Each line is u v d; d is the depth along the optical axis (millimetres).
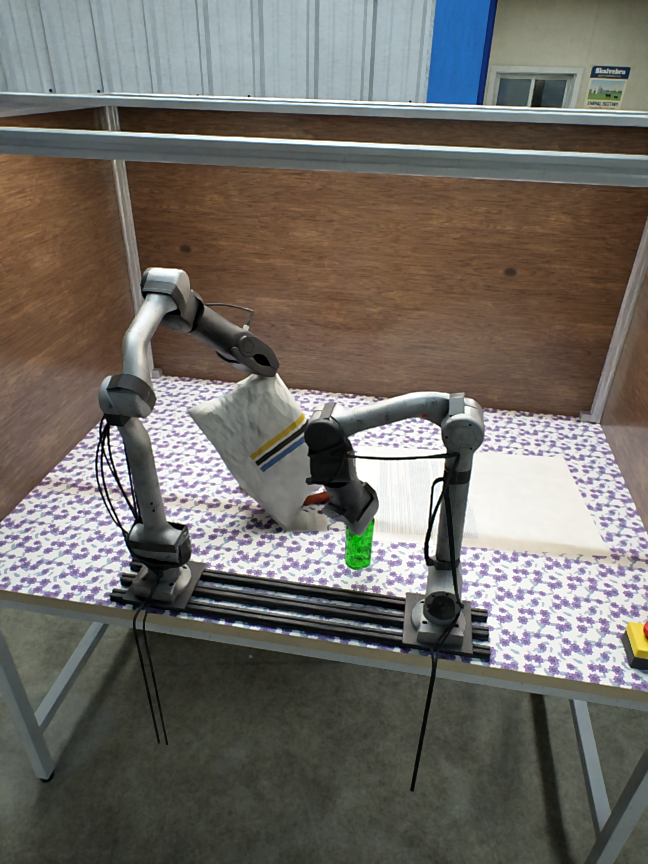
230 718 1897
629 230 1645
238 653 2107
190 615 1218
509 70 6969
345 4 2326
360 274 1836
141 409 982
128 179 1808
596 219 1645
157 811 1657
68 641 2133
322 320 1936
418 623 1157
